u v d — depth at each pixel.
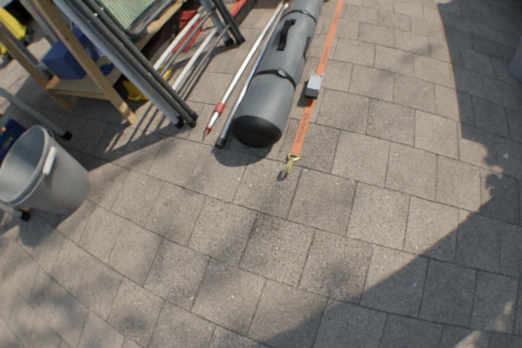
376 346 0.483
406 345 0.468
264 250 0.629
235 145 0.777
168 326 0.573
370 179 0.664
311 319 0.538
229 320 0.564
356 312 0.527
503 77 0.744
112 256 0.679
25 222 0.793
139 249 0.677
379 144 0.705
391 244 0.582
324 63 0.871
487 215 0.556
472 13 0.946
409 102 0.753
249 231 0.656
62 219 0.766
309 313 0.545
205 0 0.809
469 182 0.606
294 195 0.680
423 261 0.547
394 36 0.907
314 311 0.545
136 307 0.604
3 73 1.607
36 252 0.724
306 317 0.542
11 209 0.723
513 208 0.543
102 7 0.476
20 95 1.273
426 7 0.989
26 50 1.009
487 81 0.746
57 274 0.676
